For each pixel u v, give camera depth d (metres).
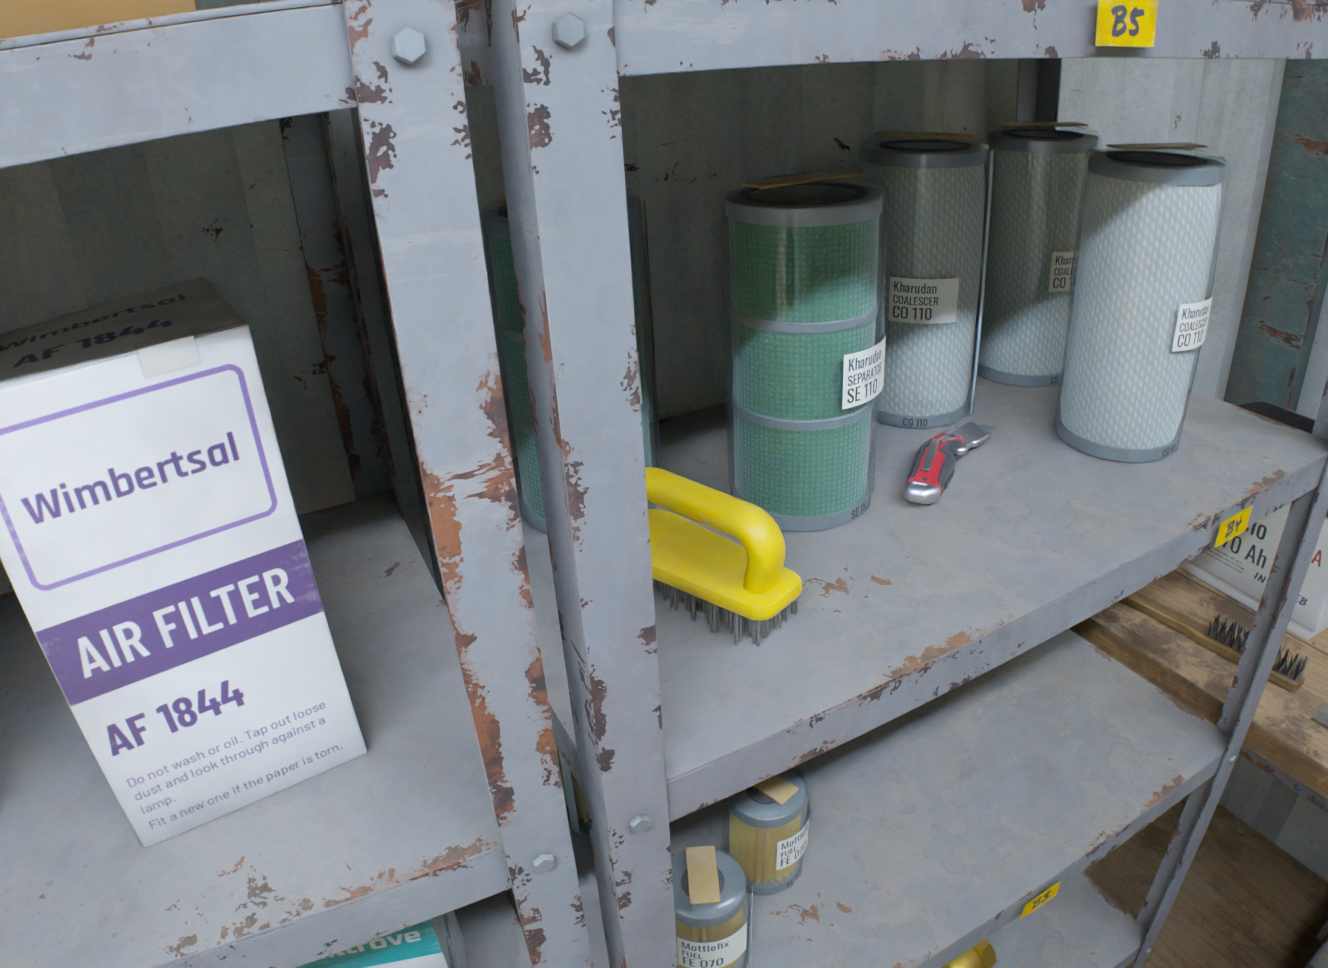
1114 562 0.574
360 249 0.677
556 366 0.319
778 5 0.307
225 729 0.410
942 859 0.778
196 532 0.372
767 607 0.507
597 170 0.297
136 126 0.232
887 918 0.727
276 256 0.674
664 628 0.554
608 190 0.302
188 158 0.623
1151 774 0.835
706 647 0.533
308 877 0.388
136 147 0.601
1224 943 1.283
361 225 0.671
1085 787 0.833
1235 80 1.129
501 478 0.326
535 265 0.308
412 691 0.512
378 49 0.251
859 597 0.567
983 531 0.626
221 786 0.418
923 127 0.876
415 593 0.608
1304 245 1.175
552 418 0.335
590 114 0.289
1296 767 0.838
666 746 0.459
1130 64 1.022
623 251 0.313
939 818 0.823
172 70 0.231
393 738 0.476
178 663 0.385
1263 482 0.651
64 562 0.341
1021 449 0.740
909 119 0.863
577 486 0.342
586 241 0.306
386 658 0.542
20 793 0.437
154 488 0.355
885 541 0.626
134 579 0.361
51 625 0.345
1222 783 0.877
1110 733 0.896
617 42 0.287
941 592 0.563
